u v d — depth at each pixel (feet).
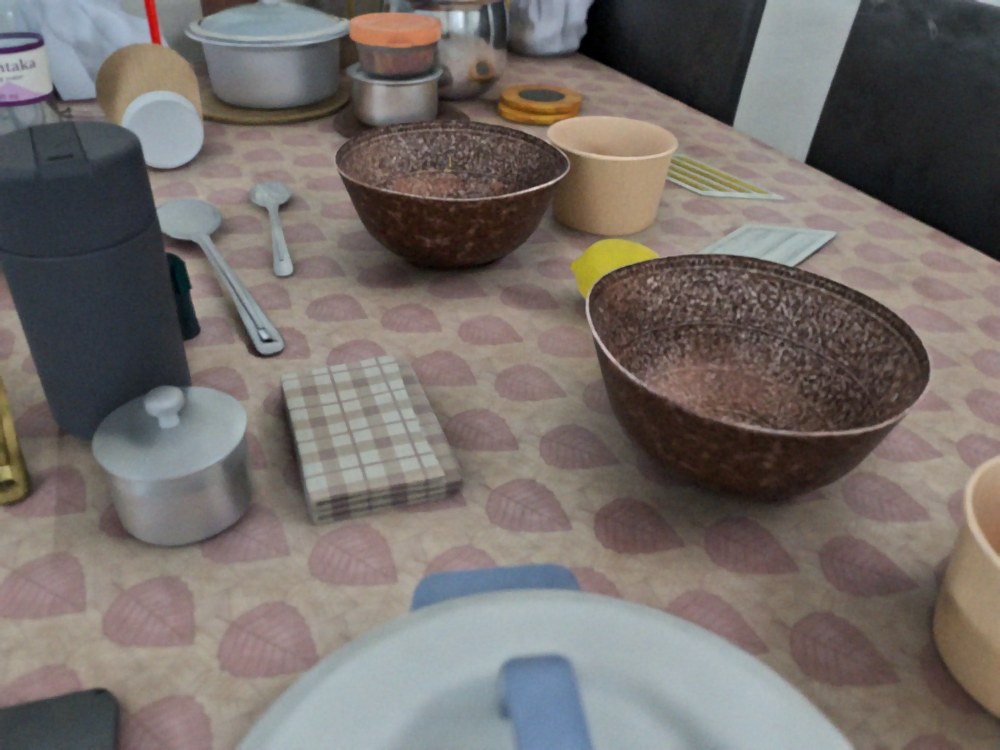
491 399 1.661
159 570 1.254
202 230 2.252
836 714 1.089
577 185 2.280
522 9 3.985
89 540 1.298
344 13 3.665
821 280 1.601
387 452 1.421
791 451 1.211
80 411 1.426
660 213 2.495
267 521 1.351
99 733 0.992
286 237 2.255
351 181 1.931
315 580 1.251
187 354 1.755
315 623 1.184
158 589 1.223
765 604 1.245
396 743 0.734
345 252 2.191
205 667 1.114
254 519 1.354
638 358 1.647
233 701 1.073
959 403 1.712
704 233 2.383
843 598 1.259
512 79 3.731
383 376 1.614
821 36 5.500
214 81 3.134
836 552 1.341
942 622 1.163
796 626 1.211
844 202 2.638
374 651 0.813
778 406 1.637
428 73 3.057
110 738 0.987
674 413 1.245
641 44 3.980
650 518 1.393
